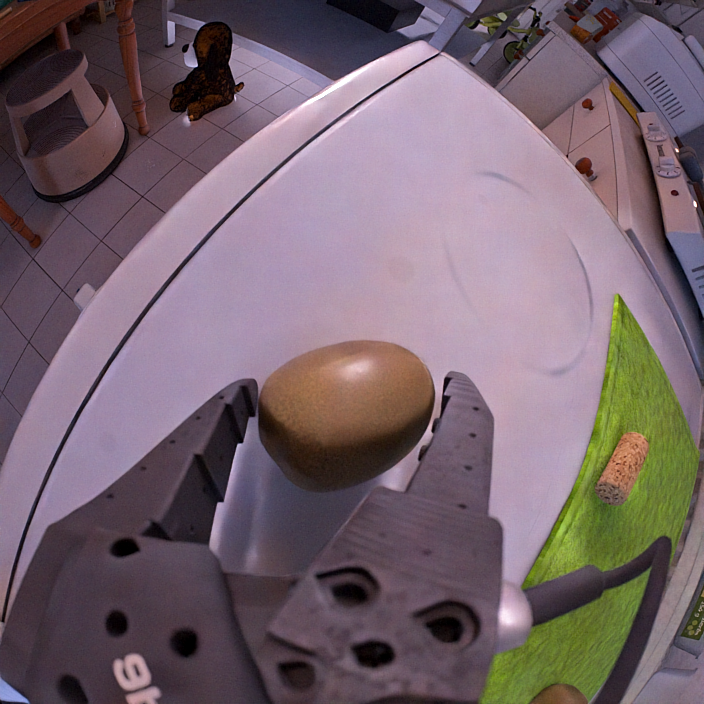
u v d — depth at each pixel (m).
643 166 0.332
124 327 0.098
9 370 0.644
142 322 0.101
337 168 0.135
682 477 0.219
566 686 0.108
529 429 0.146
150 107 0.924
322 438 0.068
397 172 0.146
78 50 0.446
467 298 0.146
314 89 1.179
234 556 0.096
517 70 0.619
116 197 0.848
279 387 0.078
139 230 0.865
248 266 0.116
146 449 0.093
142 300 0.102
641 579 0.174
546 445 0.149
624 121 0.368
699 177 0.270
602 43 0.447
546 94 0.632
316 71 0.915
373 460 0.073
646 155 0.369
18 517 0.068
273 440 0.076
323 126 0.139
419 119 0.160
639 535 0.174
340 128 0.141
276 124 0.131
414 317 0.134
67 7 0.234
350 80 0.152
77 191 0.765
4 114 0.647
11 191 0.685
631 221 0.244
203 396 0.103
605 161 0.343
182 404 0.100
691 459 0.234
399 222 0.141
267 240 0.120
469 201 0.159
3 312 0.655
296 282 0.121
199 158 0.965
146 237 0.106
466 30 1.417
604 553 0.154
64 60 0.430
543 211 0.183
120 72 0.888
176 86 0.921
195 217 0.113
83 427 0.086
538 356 0.156
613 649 0.154
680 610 0.148
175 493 0.051
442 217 0.150
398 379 0.076
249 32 0.863
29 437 0.077
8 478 0.070
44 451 0.079
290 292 0.119
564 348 0.165
